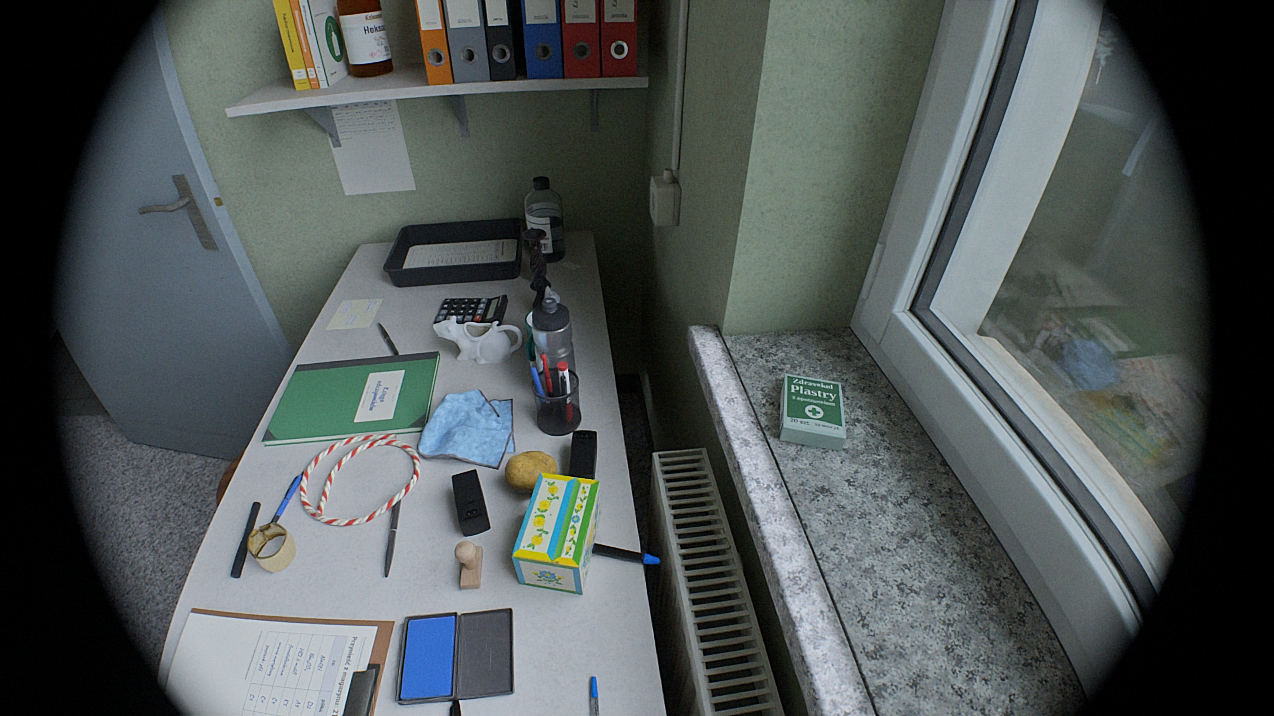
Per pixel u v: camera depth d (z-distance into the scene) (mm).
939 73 539
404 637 620
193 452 1749
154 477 1666
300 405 934
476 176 1444
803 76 581
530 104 1340
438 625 634
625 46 1022
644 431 1909
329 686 572
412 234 1440
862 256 757
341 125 1298
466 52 1022
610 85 1062
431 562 717
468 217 1518
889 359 698
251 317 1282
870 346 780
